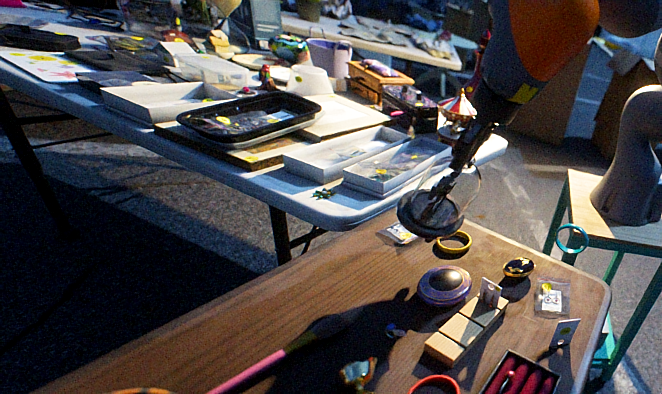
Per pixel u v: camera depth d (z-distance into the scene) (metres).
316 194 0.747
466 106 1.077
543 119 3.339
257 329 0.484
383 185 0.798
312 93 1.087
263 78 1.054
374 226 0.731
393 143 0.971
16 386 0.820
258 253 1.334
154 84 0.845
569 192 1.127
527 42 0.438
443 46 2.295
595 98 6.337
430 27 3.345
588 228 0.953
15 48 0.836
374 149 0.978
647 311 1.157
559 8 0.413
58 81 0.778
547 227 2.164
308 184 0.773
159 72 0.937
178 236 1.283
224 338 0.461
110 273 1.098
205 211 1.416
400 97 1.145
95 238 1.175
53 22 0.995
